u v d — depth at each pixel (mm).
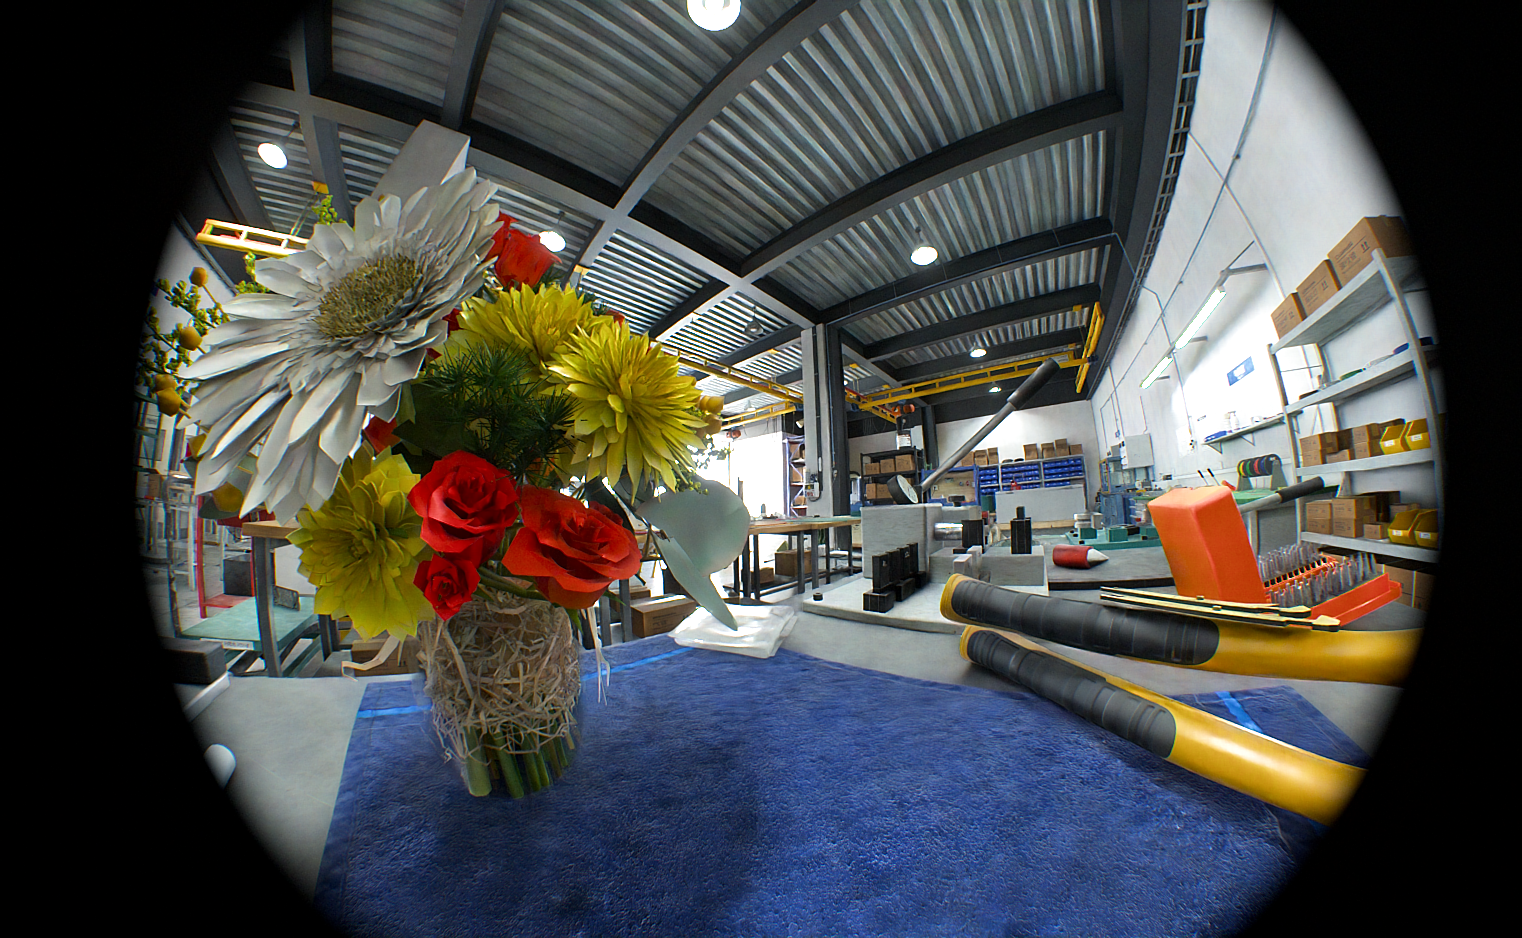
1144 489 3823
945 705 168
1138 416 4862
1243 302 1415
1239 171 903
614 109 2565
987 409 11565
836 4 1470
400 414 69
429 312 53
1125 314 4251
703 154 3333
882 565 359
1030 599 161
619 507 147
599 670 134
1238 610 63
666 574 117
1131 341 4522
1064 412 9720
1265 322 1205
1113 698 97
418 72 1254
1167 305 2860
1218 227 1415
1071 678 125
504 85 1863
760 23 1832
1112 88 1723
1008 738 124
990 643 194
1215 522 136
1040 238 4333
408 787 59
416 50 1040
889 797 102
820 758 133
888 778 114
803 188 4036
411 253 57
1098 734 104
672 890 58
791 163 3569
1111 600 118
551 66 1834
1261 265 1043
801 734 154
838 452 6429
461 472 69
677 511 135
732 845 80
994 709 153
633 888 56
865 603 352
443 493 62
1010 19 1471
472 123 2066
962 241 4880
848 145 3321
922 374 9954
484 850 51
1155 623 95
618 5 1453
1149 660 93
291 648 518
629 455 100
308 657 586
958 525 466
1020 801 83
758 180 3808
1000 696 165
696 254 4664
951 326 7393
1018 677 159
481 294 107
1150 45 970
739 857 75
